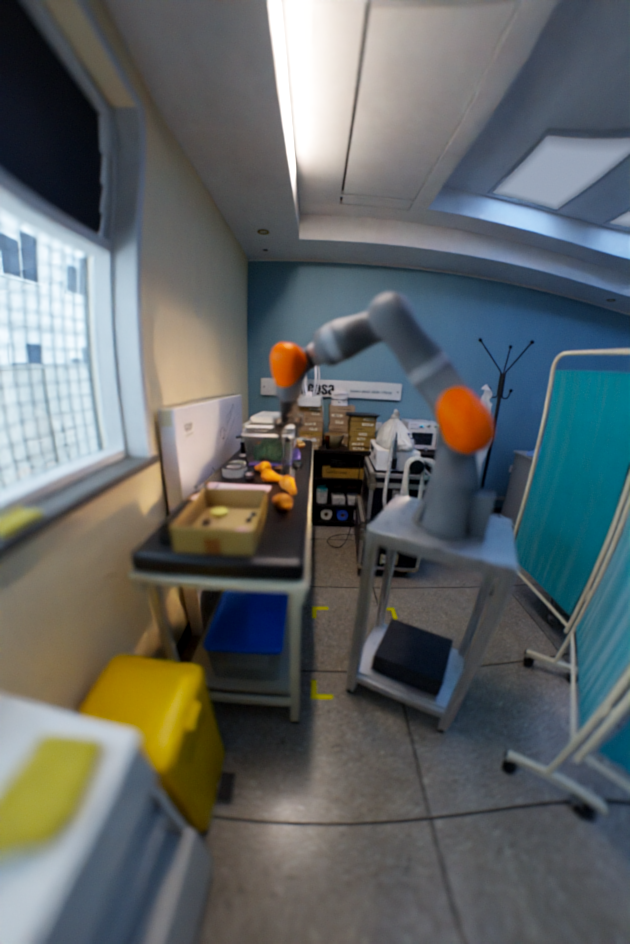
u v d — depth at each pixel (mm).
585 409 1225
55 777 279
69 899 237
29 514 589
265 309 2611
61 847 240
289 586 824
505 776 863
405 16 719
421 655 1205
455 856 666
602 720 1004
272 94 777
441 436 930
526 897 615
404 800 826
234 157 1111
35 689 548
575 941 587
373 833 729
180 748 603
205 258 1523
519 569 2216
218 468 1768
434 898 603
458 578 2123
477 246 2050
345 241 2078
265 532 973
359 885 618
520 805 768
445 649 1232
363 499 2245
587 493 1218
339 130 1111
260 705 1197
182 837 502
